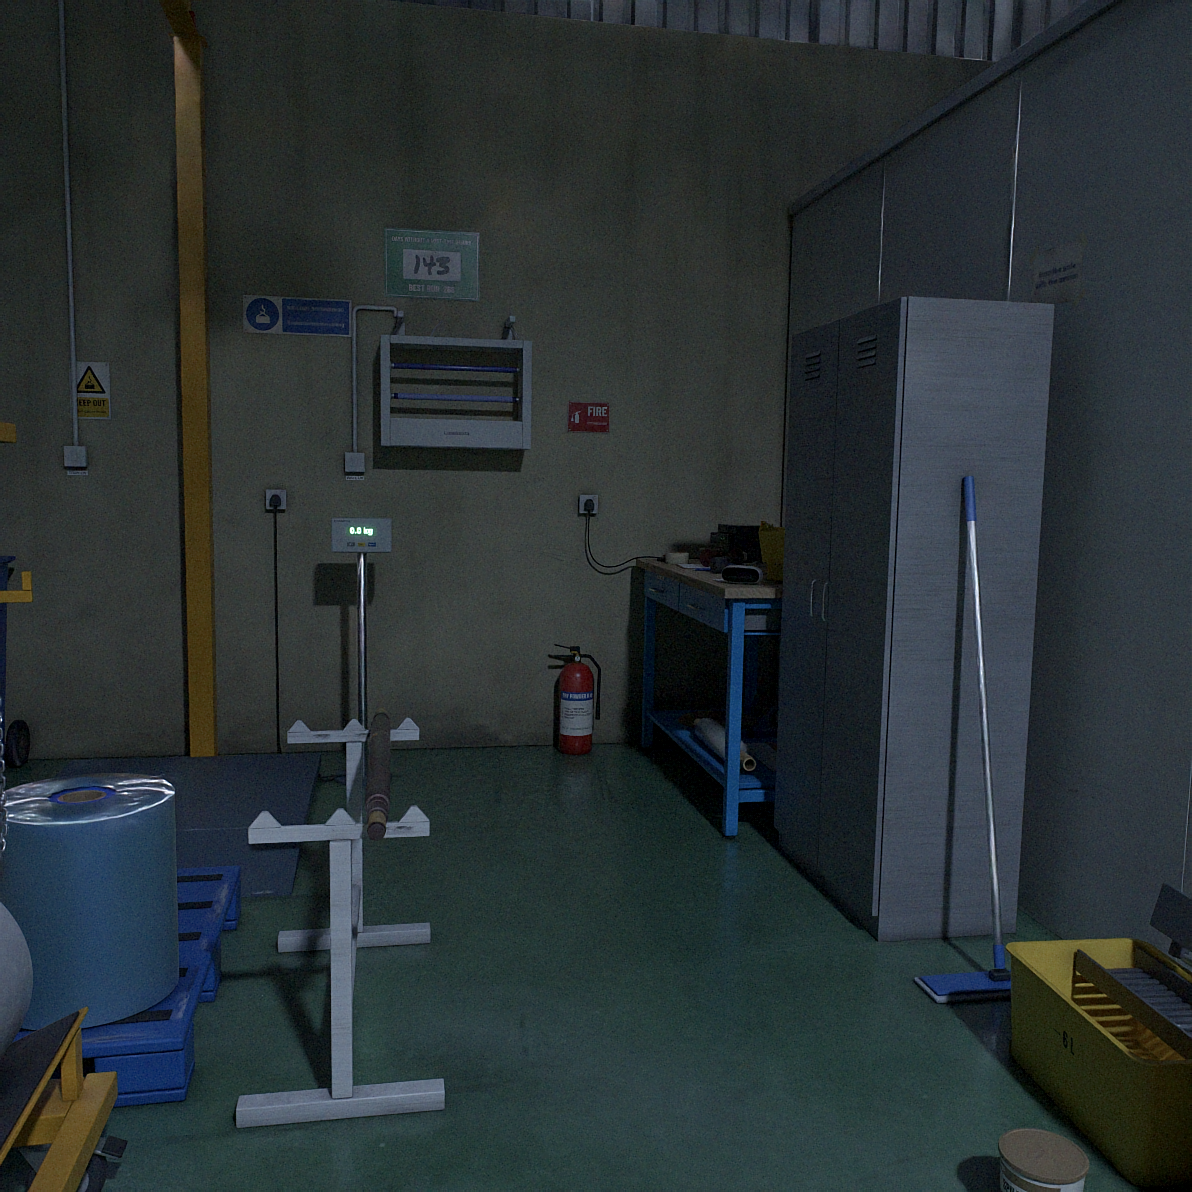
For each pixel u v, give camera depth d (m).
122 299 4.641
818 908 3.265
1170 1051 2.341
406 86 4.763
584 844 3.800
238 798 4.026
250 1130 2.108
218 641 4.871
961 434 2.910
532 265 4.949
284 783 4.233
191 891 2.939
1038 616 3.186
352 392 4.846
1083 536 2.978
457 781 4.559
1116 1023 2.472
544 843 3.802
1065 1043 2.195
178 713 4.872
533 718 5.183
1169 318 2.647
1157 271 2.688
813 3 5.199
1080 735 2.993
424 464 4.956
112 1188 1.930
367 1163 2.013
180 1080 2.193
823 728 3.363
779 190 5.126
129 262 4.630
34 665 4.736
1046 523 3.146
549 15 4.958
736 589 3.751
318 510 4.890
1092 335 2.937
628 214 5.005
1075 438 3.011
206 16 4.582
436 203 4.840
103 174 4.574
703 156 5.041
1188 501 2.585
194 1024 2.509
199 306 4.488
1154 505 2.700
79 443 4.672
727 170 5.069
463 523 5.018
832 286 4.663
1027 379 2.929
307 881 3.406
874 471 2.998
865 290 4.340
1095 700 2.929
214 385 4.749
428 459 4.957
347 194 4.766
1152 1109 1.957
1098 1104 2.084
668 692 5.296
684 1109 2.206
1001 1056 2.434
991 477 2.940
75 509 4.698
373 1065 2.349
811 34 5.214
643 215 5.019
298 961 2.844
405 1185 1.953
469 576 5.051
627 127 4.961
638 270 5.042
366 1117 2.158
